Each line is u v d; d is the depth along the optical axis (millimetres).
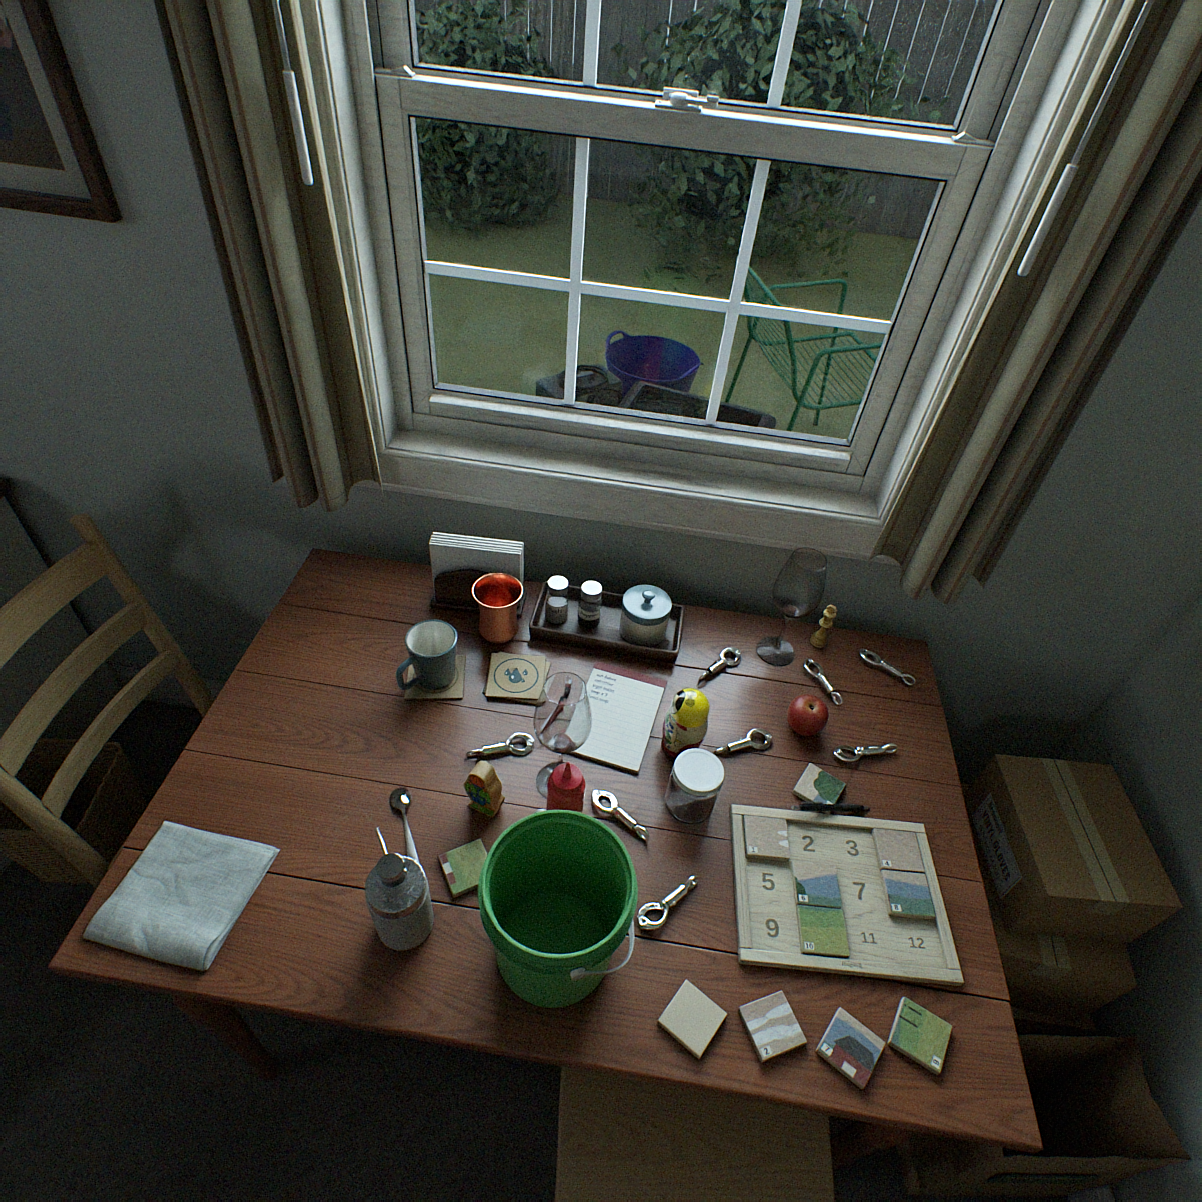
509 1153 1428
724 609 1551
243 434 1411
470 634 1348
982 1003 966
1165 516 1257
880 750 1216
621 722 1226
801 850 1093
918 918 1034
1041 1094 1508
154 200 1127
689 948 989
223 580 1710
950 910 1051
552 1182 1401
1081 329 925
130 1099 1444
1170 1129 1188
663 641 1359
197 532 1612
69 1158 1375
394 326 1282
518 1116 1470
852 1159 1227
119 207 1142
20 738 1155
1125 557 1325
